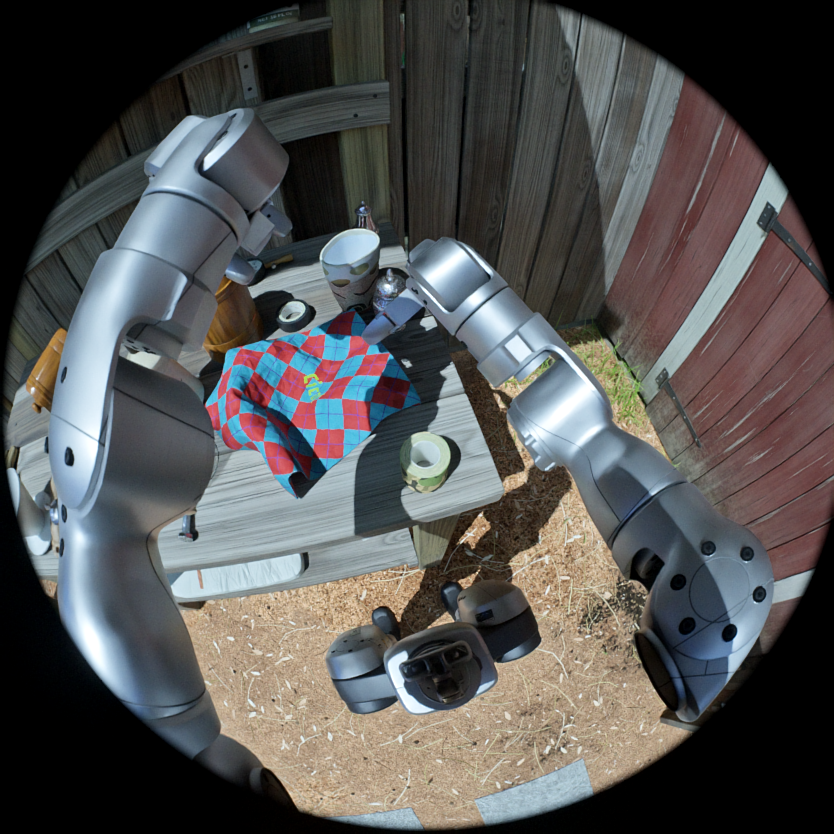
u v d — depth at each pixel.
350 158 0.611
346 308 0.525
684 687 0.099
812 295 0.524
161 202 0.104
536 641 0.461
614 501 0.193
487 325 0.265
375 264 0.478
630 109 0.719
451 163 0.837
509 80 0.637
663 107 0.700
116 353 0.093
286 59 0.476
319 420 0.440
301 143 0.677
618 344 1.530
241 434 0.395
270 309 0.554
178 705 0.082
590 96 0.686
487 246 1.125
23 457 0.398
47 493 0.372
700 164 0.753
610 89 0.660
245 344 0.491
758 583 0.102
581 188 0.983
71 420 0.082
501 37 0.523
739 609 0.100
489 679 0.376
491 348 0.269
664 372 1.266
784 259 0.586
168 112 0.374
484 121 0.740
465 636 0.408
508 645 0.439
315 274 0.594
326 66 0.523
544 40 0.530
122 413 0.093
